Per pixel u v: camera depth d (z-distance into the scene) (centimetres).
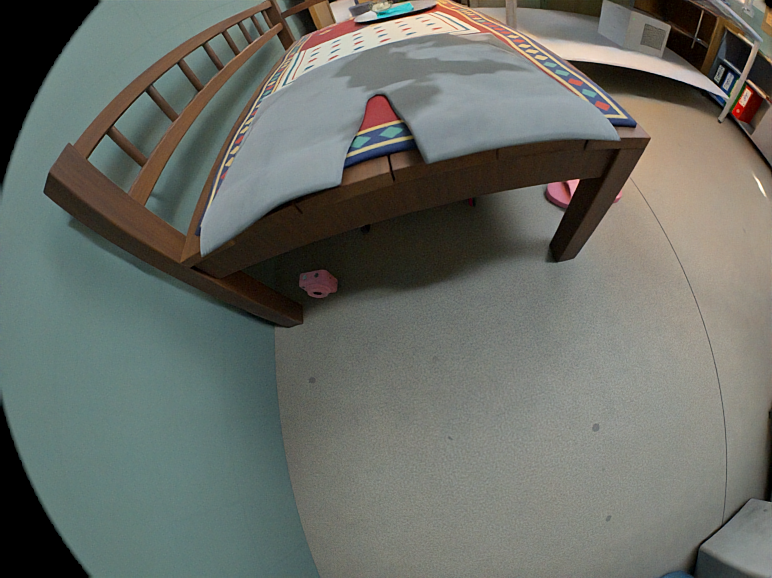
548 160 31.7
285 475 54.1
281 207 29.7
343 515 50.5
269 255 39.0
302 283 64.9
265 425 54.9
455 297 66.4
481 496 48.9
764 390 36.6
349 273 73.5
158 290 33.3
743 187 62.3
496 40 39.2
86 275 16.5
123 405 19.9
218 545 23.9
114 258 22.9
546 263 65.8
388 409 59.2
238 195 26.2
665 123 80.5
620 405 50.5
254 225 30.4
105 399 16.5
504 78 30.9
